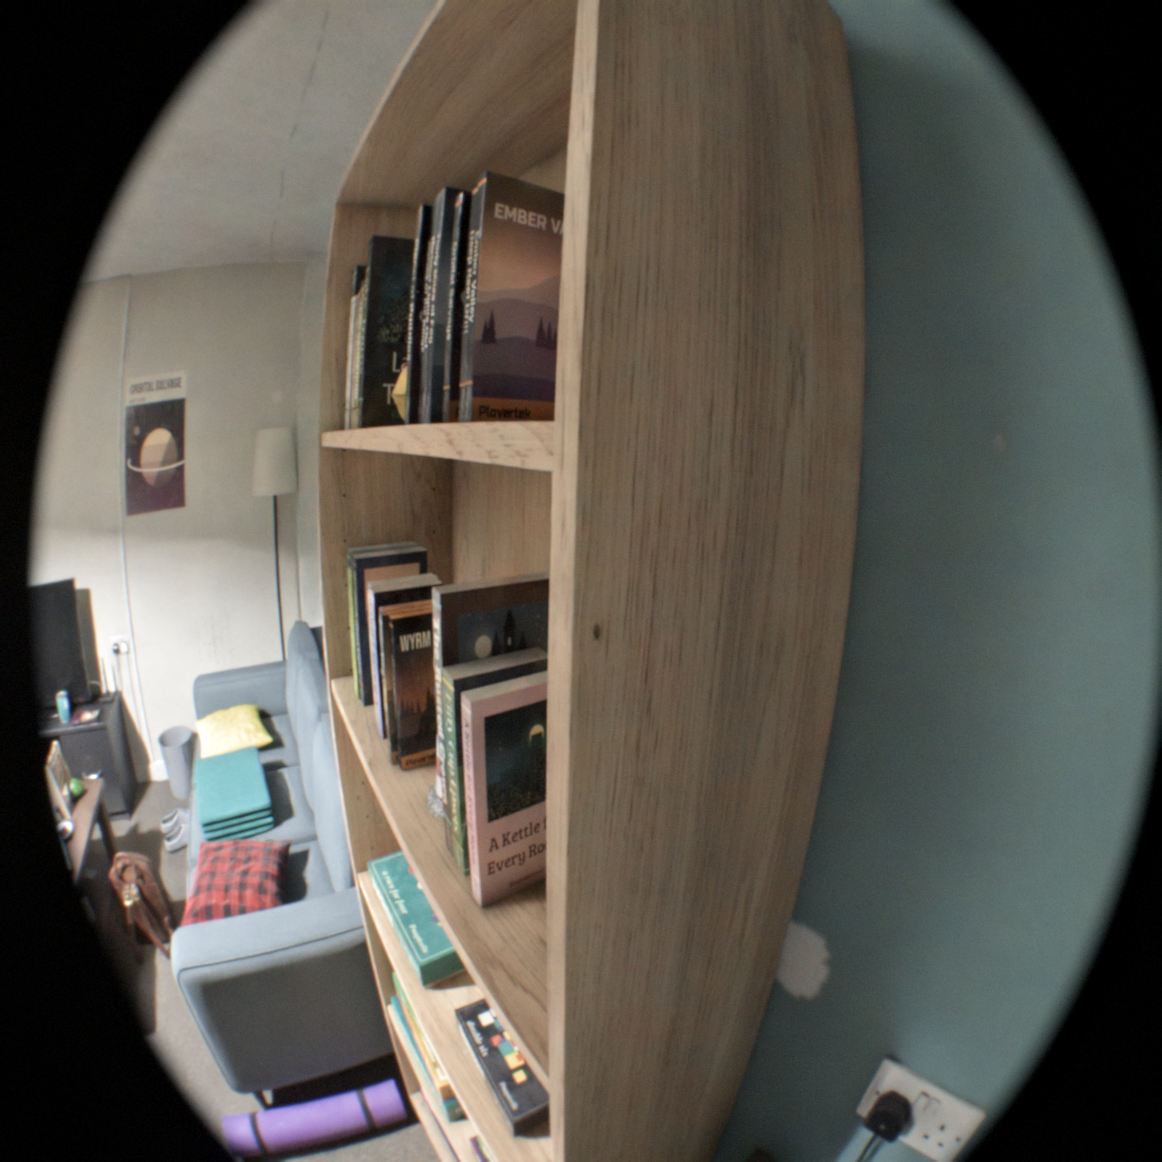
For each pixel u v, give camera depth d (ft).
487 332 1.264
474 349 1.250
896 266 1.122
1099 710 0.759
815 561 1.156
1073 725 0.823
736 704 1.026
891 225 1.107
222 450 7.403
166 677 7.113
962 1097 0.946
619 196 0.652
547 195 1.289
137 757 6.707
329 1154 2.948
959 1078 0.975
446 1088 2.588
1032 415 0.878
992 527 1.004
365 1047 3.604
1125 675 0.696
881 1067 1.202
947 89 0.851
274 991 2.991
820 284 1.022
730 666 0.988
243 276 6.990
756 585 1.002
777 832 1.284
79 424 5.173
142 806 6.211
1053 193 0.691
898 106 0.991
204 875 3.581
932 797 1.165
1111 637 0.733
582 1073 0.942
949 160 0.916
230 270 6.784
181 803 6.733
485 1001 2.274
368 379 2.219
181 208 4.250
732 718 1.025
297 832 5.096
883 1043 1.233
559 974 0.854
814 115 0.943
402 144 1.902
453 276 1.338
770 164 0.855
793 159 0.904
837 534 1.218
